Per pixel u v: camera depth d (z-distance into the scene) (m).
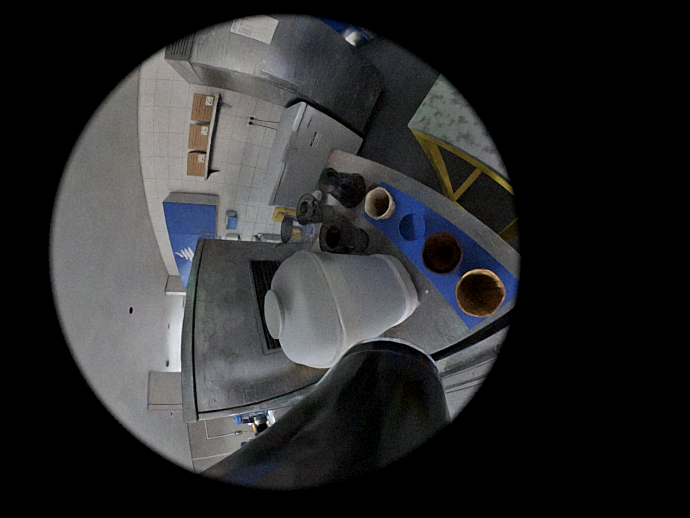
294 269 0.182
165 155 1.223
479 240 0.137
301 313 0.154
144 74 0.517
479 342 0.112
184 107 0.946
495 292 0.075
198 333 0.372
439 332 0.190
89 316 0.542
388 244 0.338
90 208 0.575
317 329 0.137
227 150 1.473
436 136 0.178
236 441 1.726
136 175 1.125
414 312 0.254
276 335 0.167
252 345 0.406
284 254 0.802
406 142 0.810
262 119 1.318
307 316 0.148
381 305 0.181
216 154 1.463
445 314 0.187
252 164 1.701
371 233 0.392
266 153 1.645
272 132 1.464
